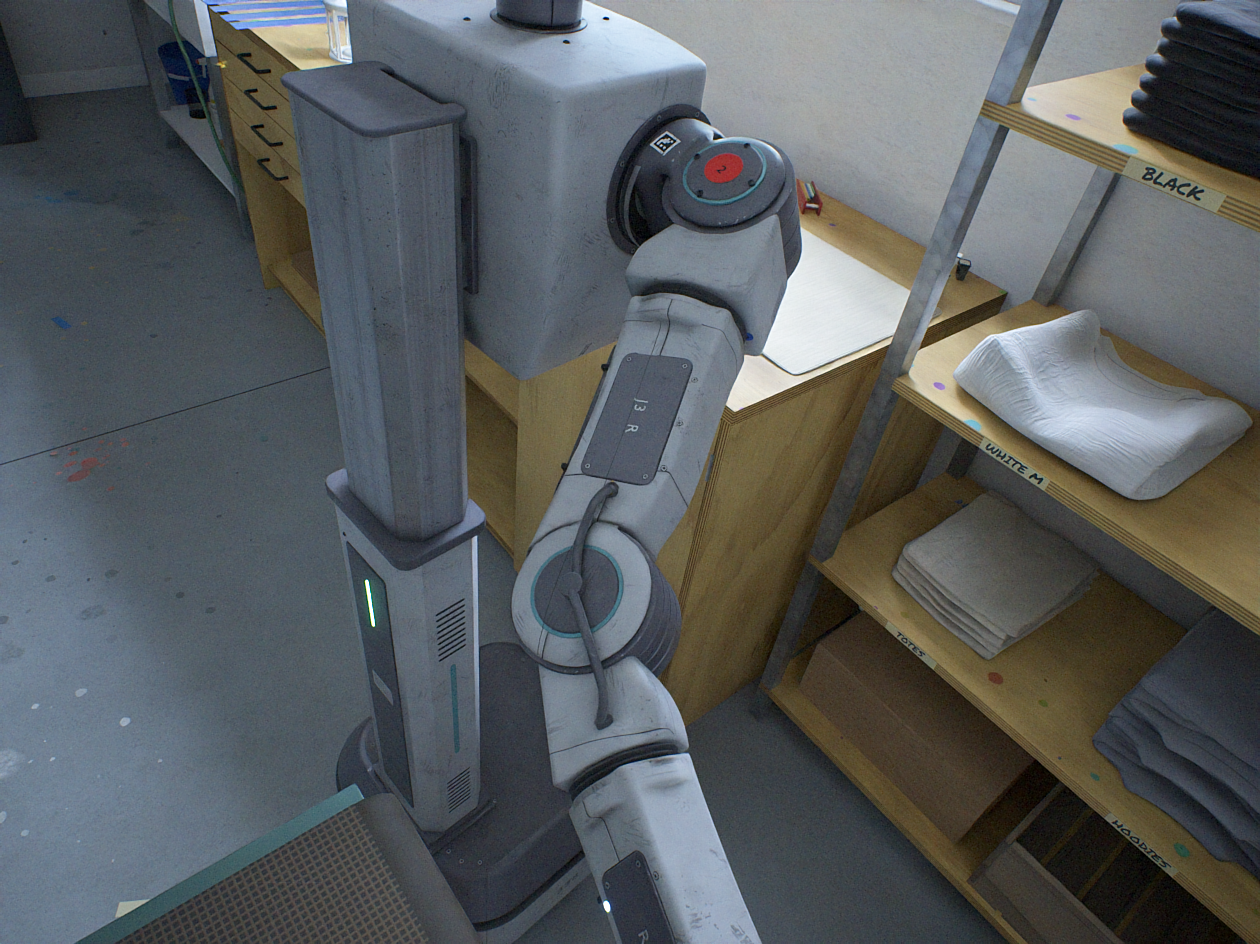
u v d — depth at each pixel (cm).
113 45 389.4
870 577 145.5
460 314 74.4
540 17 66.5
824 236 156.4
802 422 127.7
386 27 68.9
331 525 210.0
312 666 179.8
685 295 58.9
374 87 64.0
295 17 218.6
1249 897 110.4
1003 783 145.2
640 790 44.7
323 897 67.5
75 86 388.4
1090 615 144.6
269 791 158.9
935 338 140.0
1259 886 111.6
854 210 166.6
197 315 269.9
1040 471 107.6
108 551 196.4
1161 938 144.0
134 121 373.5
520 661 155.5
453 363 75.9
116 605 185.7
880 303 139.1
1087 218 130.8
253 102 225.6
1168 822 117.1
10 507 202.9
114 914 140.7
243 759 162.9
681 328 58.5
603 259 70.1
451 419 79.9
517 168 63.9
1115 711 121.6
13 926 137.8
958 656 134.8
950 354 126.3
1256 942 107.0
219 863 68.9
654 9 193.3
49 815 151.3
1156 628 144.0
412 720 107.5
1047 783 164.7
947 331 141.4
